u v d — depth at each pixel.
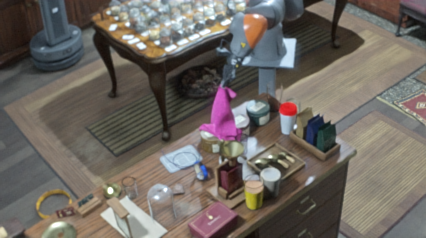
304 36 5.373
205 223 2.261
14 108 4.402
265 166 2.581
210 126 2.671
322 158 2.655
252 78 4.789
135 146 4.078
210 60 4.997
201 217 2.285
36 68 4.880
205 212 2.306
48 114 4.347
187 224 2.335
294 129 2.762
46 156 3.964
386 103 4.606
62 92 4.581
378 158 4.078
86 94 4.563
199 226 2.248
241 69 4.890
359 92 4.699
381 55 5.175
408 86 4.821
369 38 5.410
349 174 3.939
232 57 2.459
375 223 3.602
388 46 5.311
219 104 2.590
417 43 5.407
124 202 2.412
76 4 5.128
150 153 4.029
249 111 2.796
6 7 4.537
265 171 2.414
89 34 5.354
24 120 4.281
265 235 2.523
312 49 5.191
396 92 4.739
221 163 2.367
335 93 4.672
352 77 4.867
